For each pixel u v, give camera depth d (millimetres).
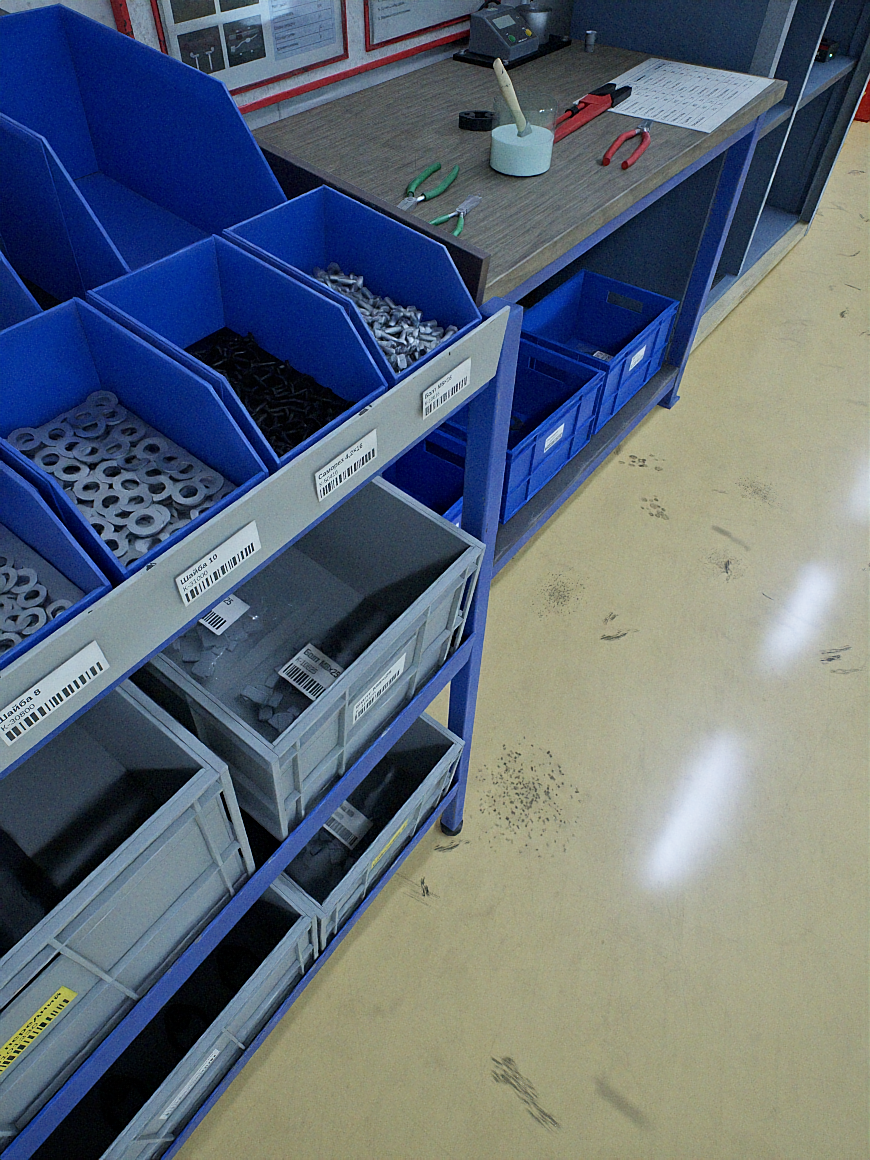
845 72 2527
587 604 1740
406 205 1151
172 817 476
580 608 1731
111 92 602
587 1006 1185
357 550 864
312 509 488
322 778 741
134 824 729
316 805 755
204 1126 1076
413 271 561
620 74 1663
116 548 414
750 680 1604
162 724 513
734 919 1277
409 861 1335
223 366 531
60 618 358
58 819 724
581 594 1760
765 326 2588
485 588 845
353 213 562
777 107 2210
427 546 769
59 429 458
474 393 612
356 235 574
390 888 1303
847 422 2225
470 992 1196
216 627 842
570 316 2148
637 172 1283
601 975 1215
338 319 478
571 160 1315
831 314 2650
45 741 398
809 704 1566
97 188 660
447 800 1184
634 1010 1183
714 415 2239
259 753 571
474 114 1405
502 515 1677
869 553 1863
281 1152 1058
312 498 480
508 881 1314
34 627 381
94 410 471
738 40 1740
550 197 1207
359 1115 1087
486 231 1119
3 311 476
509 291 1065
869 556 1856
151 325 503
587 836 1370
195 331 539
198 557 411
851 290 2770
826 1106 1102
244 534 431
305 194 553
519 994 1195
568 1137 1074
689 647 1661
